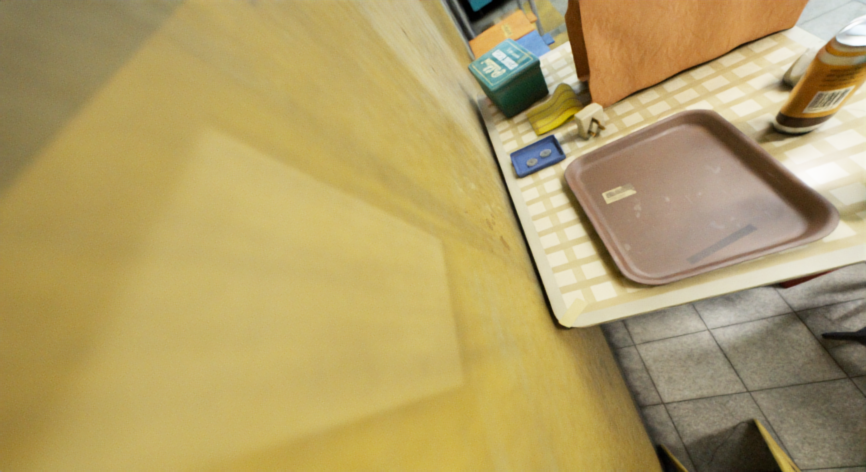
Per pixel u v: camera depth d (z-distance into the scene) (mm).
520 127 535
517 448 165
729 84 392
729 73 399
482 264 245
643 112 433
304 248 100
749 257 284
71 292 53
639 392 915
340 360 93
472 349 169
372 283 121
